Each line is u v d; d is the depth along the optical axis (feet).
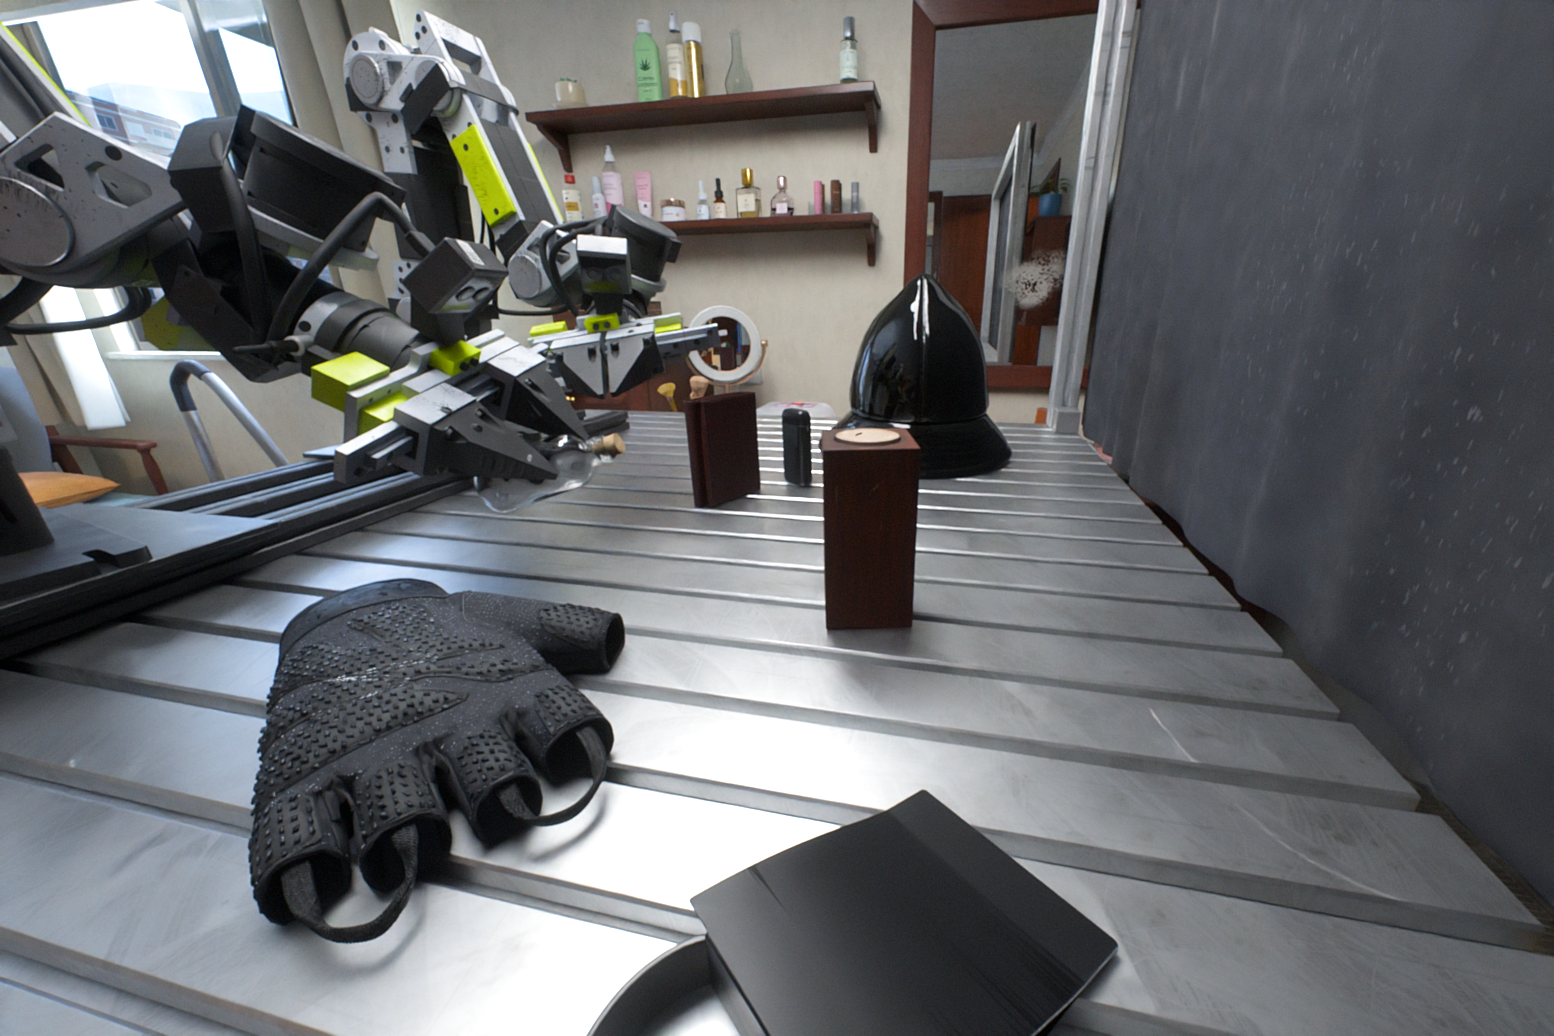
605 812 0.725
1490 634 0.695
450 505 1.883
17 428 6.782
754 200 4.603
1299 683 0.959
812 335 5.141
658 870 0.649
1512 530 0.685
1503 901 0.607
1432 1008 0.516
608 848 0.677
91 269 0.979
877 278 4.856
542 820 0.663
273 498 1.680
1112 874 0.680
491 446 1.108
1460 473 0.773
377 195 1.049
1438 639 0.783
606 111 4.445
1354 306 0.981
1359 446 0.955
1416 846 0.669
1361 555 0.909
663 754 0.819
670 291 5.272
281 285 1.071
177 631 1.149
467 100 1.767
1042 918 0.579
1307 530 1.090
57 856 0.673
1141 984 0.536
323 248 0.977
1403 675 0.845
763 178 4.766
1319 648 0.990
